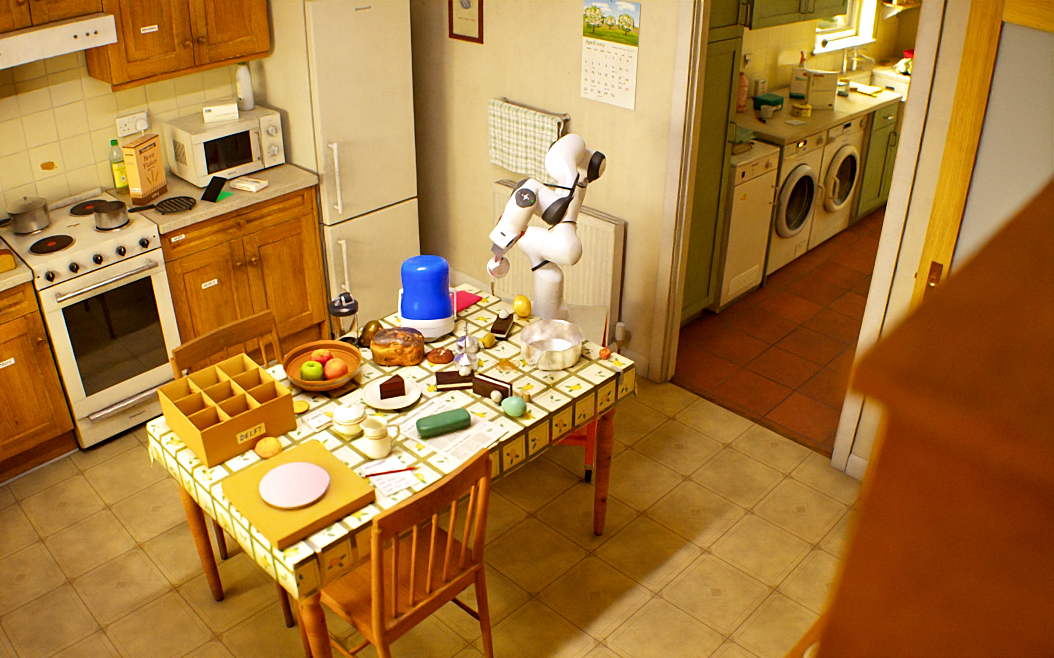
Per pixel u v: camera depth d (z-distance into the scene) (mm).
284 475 2226
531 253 3182
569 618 2860
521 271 4370
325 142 3850
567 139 2960
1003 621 544
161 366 3633
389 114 4057
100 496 3302
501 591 2961
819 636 672
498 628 2816
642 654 2727
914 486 561
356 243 4209
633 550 3146
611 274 3948
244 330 2789
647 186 3738
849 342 4482
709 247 4377
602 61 3640
